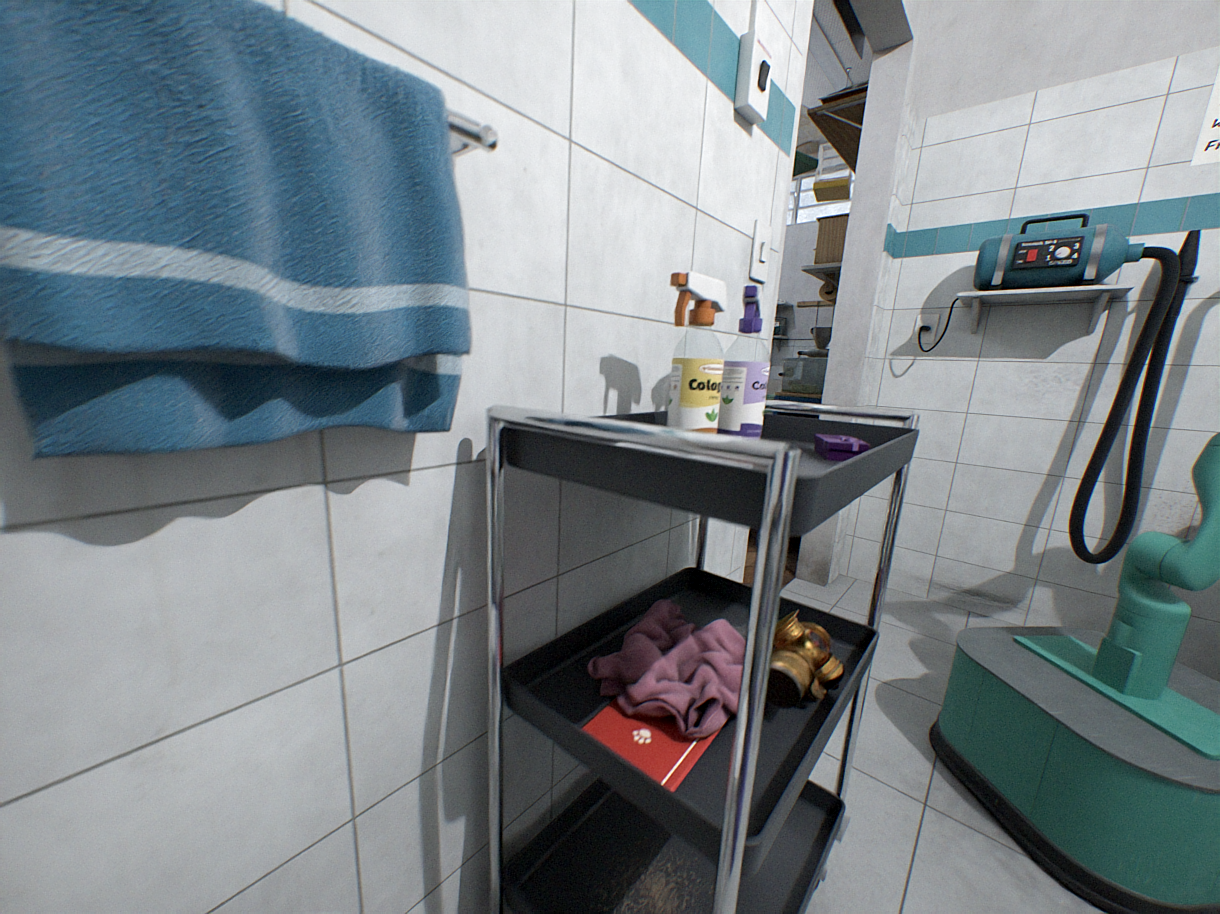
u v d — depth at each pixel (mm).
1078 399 1581
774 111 941
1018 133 1586
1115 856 799
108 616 343
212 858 422
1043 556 1693
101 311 252
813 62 3054
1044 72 1535
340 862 519
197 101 263
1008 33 1575
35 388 261
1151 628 892
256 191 289
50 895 346
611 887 699
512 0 489
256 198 289
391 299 370
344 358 342
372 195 344
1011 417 1697
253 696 424
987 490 1769
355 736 505
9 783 321
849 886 837
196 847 411
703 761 528
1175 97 1368
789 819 817
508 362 567
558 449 471
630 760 524
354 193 326
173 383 294
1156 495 1499
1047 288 1428
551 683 647
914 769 1094
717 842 411
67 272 239
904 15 1478
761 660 339
